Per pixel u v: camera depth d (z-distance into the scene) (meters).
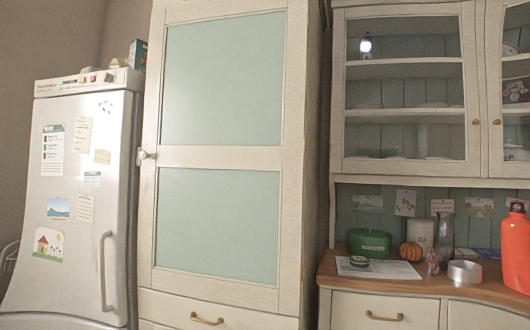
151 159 0.974
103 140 0.976
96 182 0.974
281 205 0.842
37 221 1.061
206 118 0.934
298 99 0.843
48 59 1.473
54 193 1.039
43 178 1.062
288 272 0.822
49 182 1.051
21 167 1.358
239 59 0.912
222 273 0.887
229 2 0.926
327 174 1.374
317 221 1.266
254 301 0.846
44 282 1.031
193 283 0.905
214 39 0.941
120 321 0.927
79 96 1.025
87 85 1.016
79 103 1.023
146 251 0.960
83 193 0.992
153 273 0.949
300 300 0.817
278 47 0.878
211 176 0.917
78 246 0.990
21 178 1.359
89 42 1.735
